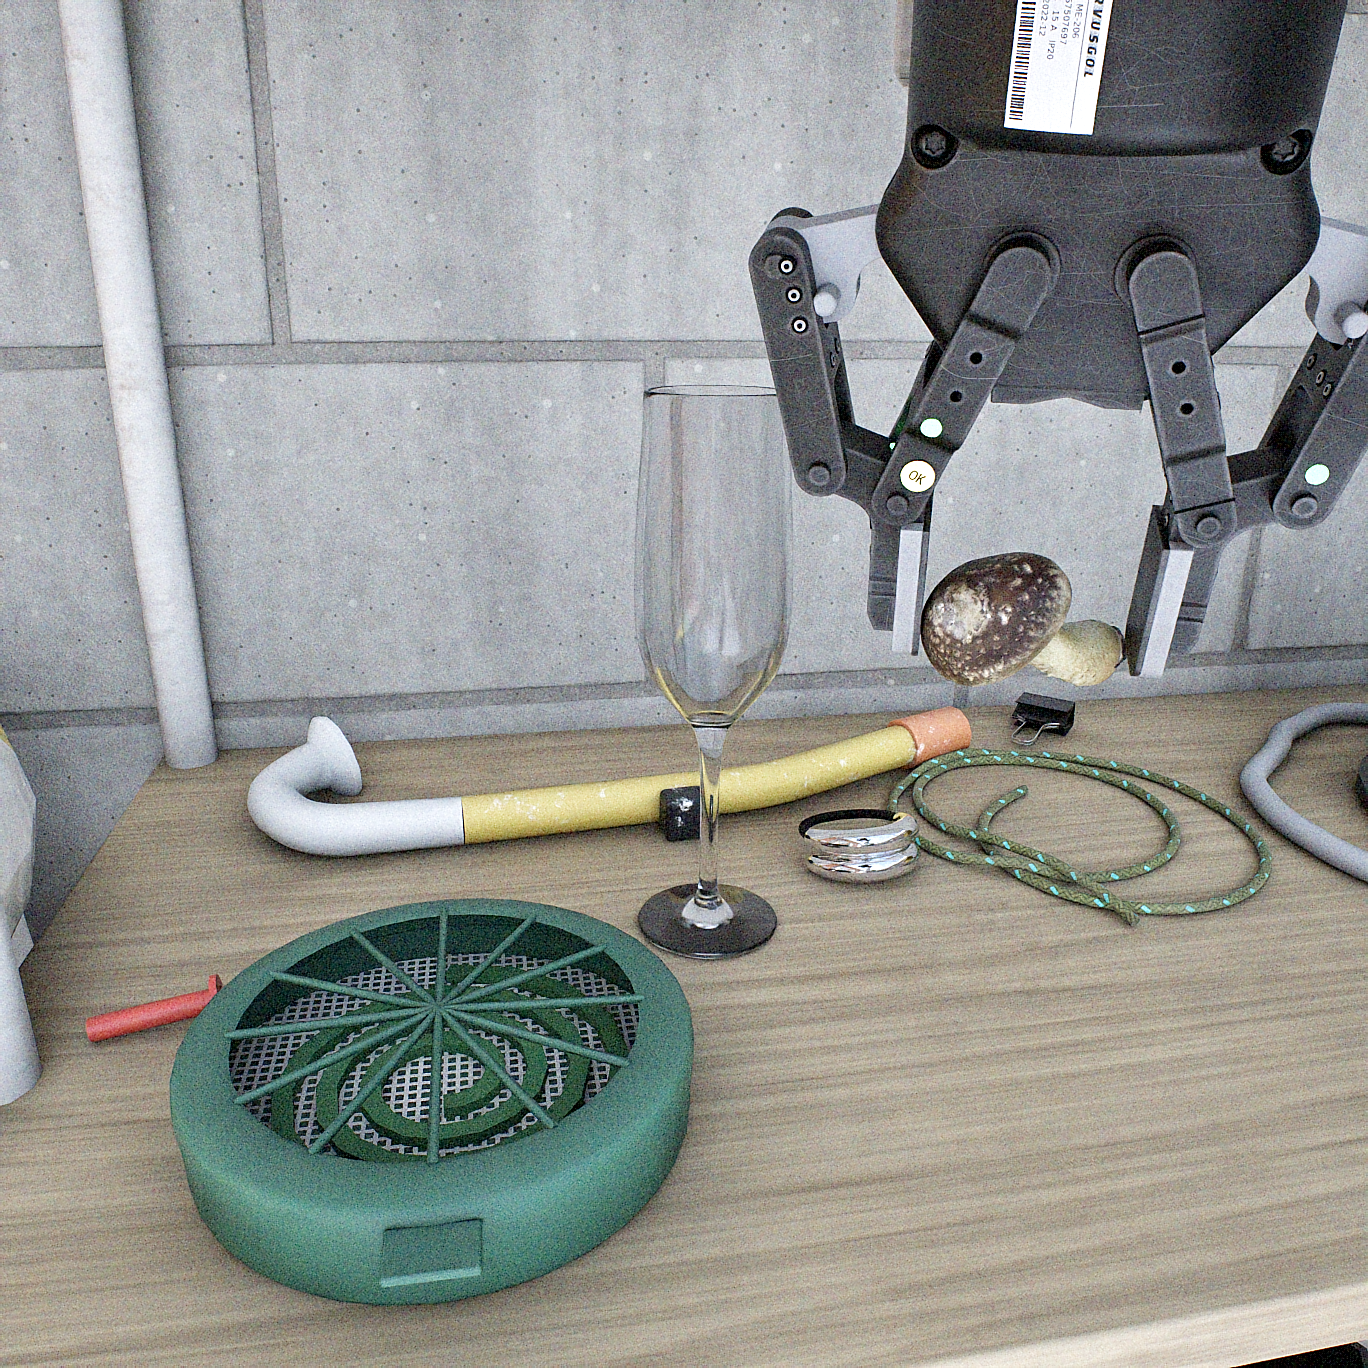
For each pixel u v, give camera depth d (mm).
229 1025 335
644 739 657
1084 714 701
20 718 621
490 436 612
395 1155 314
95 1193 316
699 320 612
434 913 399
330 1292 279
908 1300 285
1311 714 667
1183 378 217
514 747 644
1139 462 685
